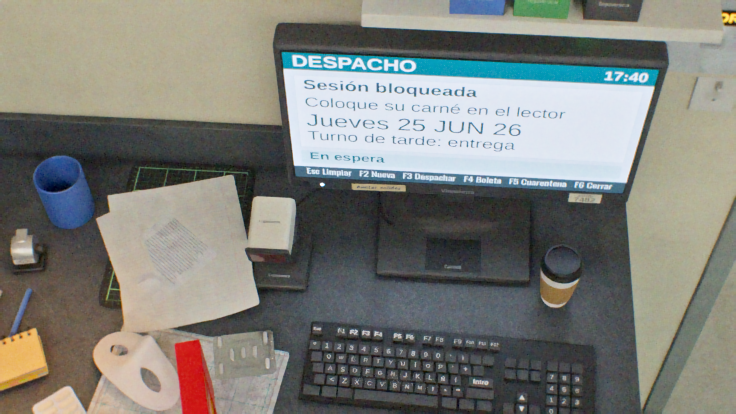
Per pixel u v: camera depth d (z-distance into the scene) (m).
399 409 1.635
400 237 1.806
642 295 2.200
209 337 1.714
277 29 1.514
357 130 1.628
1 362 1.658
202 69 1.745
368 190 1.753
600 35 1.217
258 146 1.867
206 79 1.764
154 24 1.669
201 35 1.682
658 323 2.285
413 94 1.554
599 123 1.576
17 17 1.678
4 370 1.650
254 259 1.642
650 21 1.208
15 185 1.897
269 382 1.668
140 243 1.819
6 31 1.705
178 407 1.644
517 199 1.849
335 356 1.683
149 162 1.921
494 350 1.684
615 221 1.842
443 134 1.622
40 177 1.808
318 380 1.653
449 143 1.638
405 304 1.751
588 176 1.678
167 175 1.904
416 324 1.729
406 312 1.742
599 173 1.670
